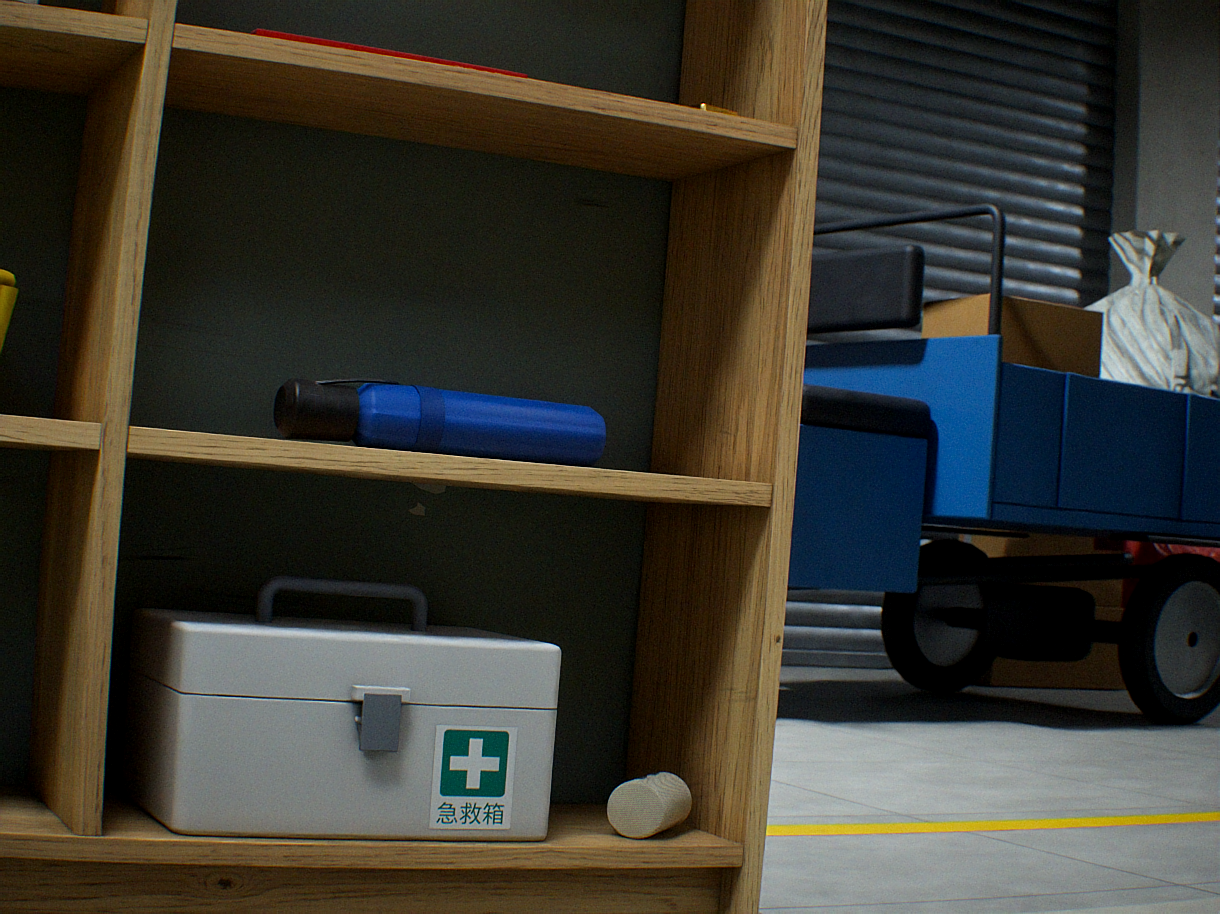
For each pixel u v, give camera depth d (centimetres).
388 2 156.9
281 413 136.7
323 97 141.4
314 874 134.2
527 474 138.7
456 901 138.9
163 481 148.7
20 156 143.7
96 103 141.5
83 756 124.5
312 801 132.7
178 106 147.1
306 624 142.1
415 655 136.2
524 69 162.2
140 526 147.9
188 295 149.7
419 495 158.0
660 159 157.0
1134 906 205.0
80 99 145.8
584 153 156.8
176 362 149.2
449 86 136.2
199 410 150.0
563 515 163.5
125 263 126.0
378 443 138.9
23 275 143.9
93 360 130.6
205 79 137.0
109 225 130.5
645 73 167.1
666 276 166.3
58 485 138.8
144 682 139.2
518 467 138.4
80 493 130.5
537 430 143.1
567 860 139.6
